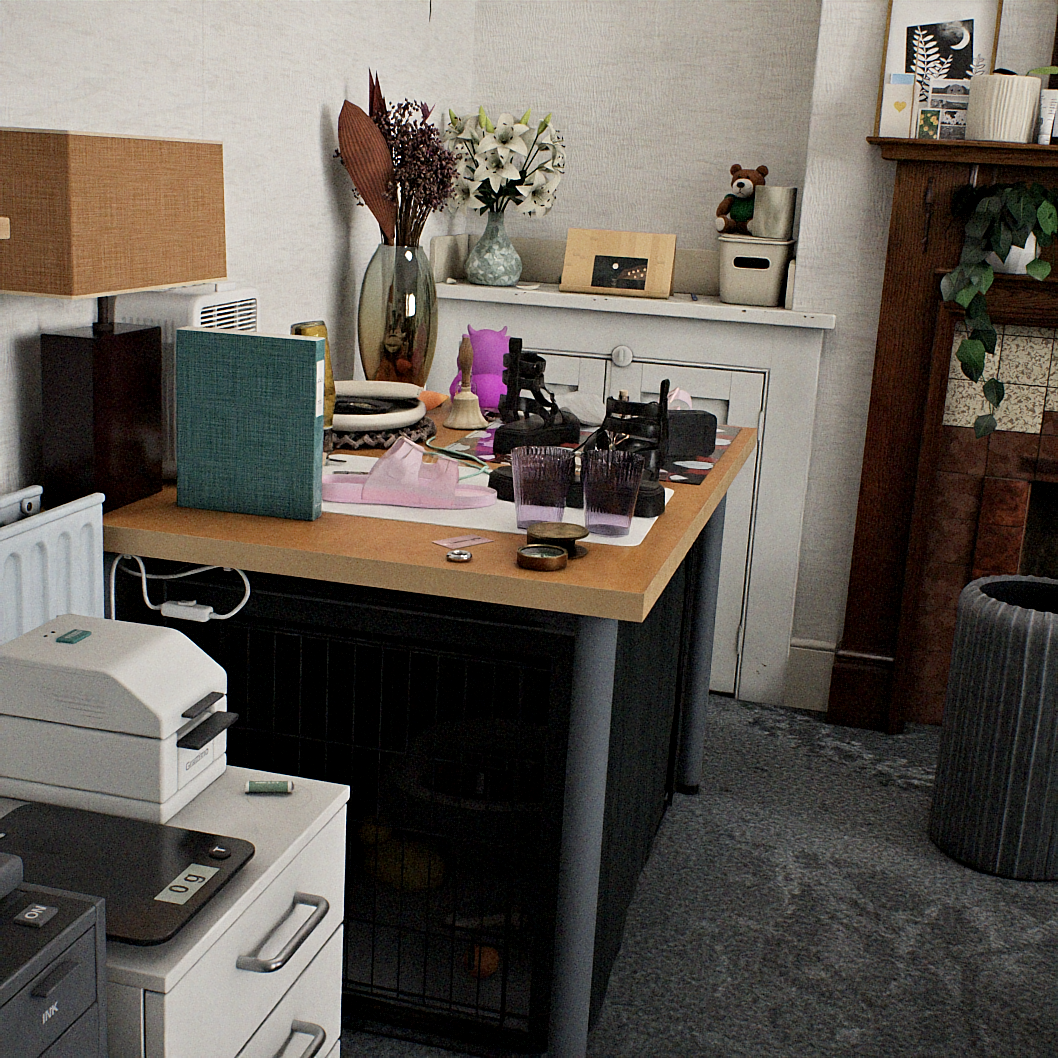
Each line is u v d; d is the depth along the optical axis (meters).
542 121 3.287
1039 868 2.566
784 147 3.342
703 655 2.785
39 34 1.795
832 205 3.115
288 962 1.237
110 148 1.678
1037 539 3.310
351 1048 1.984
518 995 2.093
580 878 1.768
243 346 1.822
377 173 2.675
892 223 3.020
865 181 3.087
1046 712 2.496
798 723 3.270
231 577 1.923
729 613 3.359
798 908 2.437
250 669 2.215
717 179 3.397
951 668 2.658
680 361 3.261
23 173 1.619
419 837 2.425
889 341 3.074
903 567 3.173
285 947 1.148
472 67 3.488
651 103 3.398
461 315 3.366
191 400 1.854
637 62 3.385
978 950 2.335
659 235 3.307
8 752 1.253
